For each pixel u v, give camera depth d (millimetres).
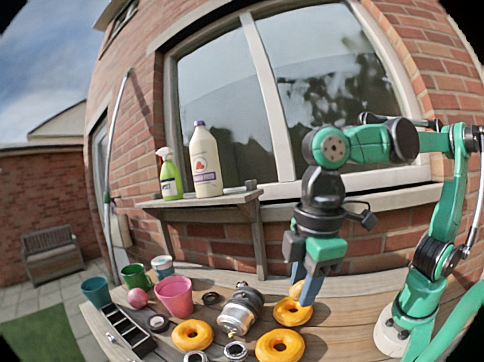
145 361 184
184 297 355
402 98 330
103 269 2049
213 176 468
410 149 100
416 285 113
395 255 332
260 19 604
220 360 211
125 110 935
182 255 778
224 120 2095
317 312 304
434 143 108
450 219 85
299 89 1713
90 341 598
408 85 287
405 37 183
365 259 390
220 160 1904
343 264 429
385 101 864
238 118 2148
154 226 864
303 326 276
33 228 1372
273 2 455
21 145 1153
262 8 501
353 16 342
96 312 310
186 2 603
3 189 837
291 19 530
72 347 424
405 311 112
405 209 316
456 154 81
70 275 1622
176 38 704
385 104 883
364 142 121
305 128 1762
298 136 1816
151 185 828
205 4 541
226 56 737
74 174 2324
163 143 839
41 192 1629
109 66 1165
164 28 706
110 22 1477
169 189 552
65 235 1959
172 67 826
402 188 330
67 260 1648
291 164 564
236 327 266
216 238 657
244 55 690
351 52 445
